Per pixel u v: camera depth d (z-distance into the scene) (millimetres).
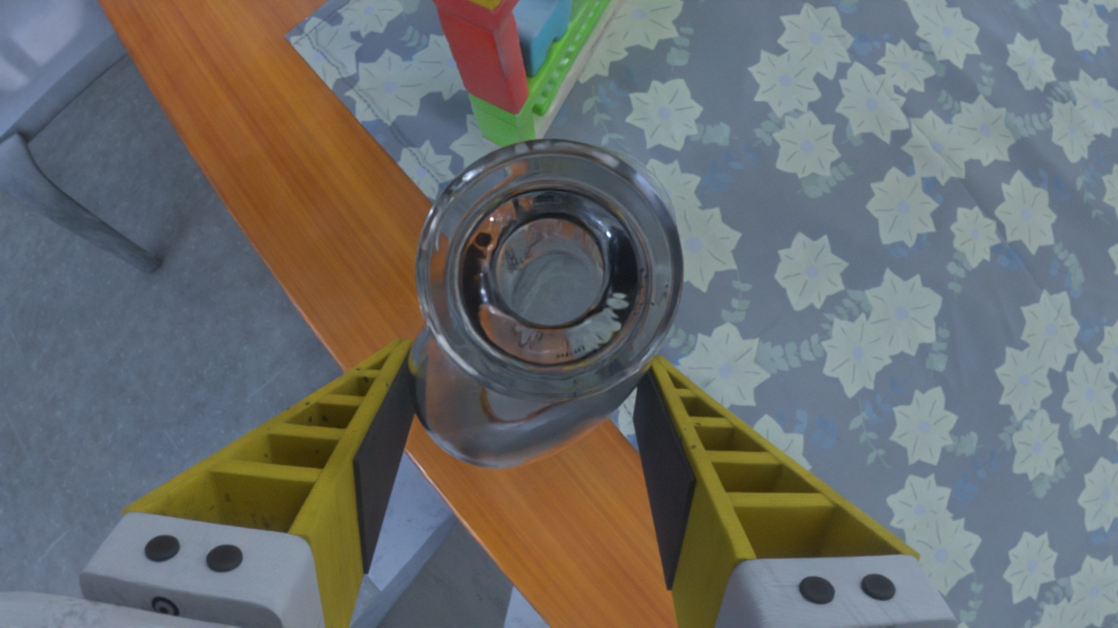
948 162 266
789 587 73
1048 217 264
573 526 254
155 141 1067
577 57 261
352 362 262
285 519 89
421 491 988
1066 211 265
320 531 79
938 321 260
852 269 262
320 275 265
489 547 254
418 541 980
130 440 1012
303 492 88
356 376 123
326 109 273
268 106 274
